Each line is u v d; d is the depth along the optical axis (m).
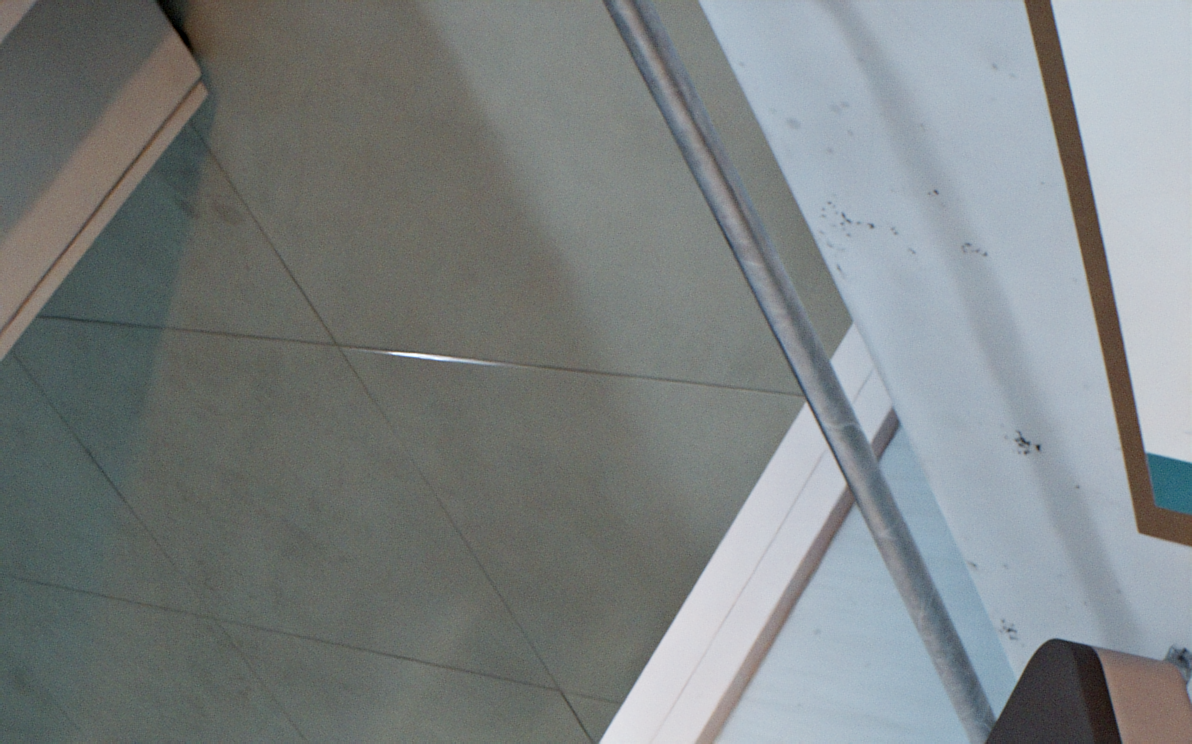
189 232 2.863
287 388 3.026
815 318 2.352
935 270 0.670
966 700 0.751
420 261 2.652
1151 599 0.729
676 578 2.873
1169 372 0.640
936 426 0.724
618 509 2.826
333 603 3.423
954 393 0.707
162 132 2.528
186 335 3.059
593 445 2.749
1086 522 0.719
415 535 3.142
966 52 0.598
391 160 2.534
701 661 1.021
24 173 2.420
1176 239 0.600
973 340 0.684
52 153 2.438
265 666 3.715
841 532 1.037
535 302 2.594
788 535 1.039
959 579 0.990
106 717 4.245
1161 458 0.669
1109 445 0.685
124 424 3.342
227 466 3.275
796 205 2.237
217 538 3.462
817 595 1.023
